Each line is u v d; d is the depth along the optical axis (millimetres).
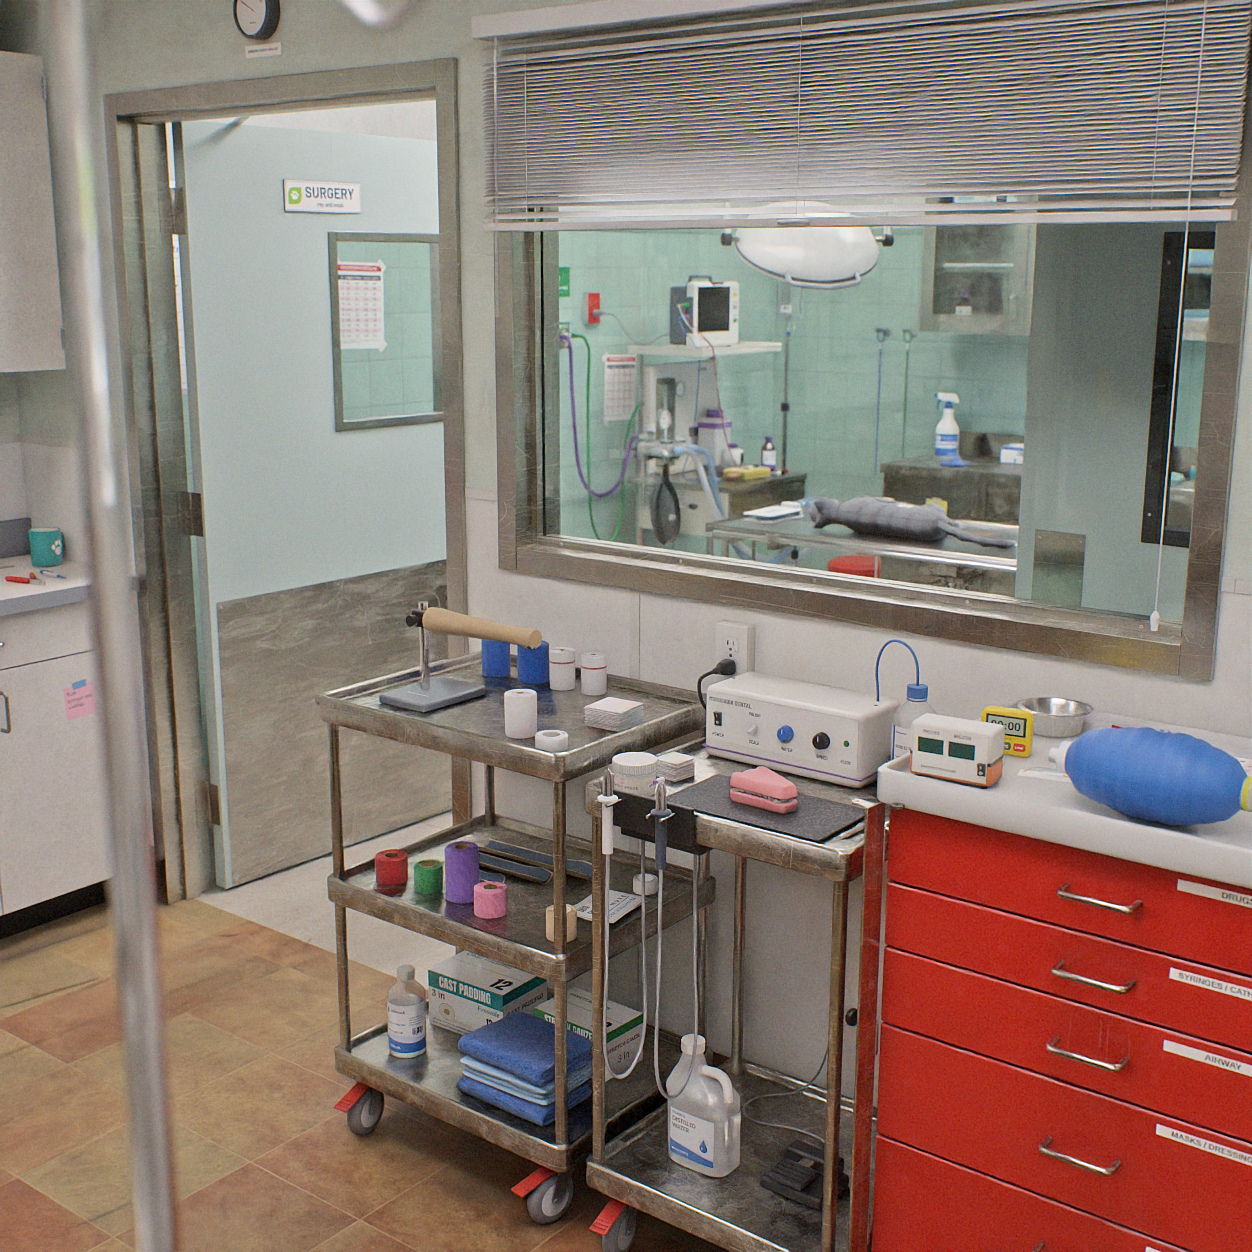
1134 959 2024
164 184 3901
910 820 2194
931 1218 2290
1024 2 2348
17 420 4274
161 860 4205
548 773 2593
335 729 2938
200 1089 3282
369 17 593
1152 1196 2067
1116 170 2292
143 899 687
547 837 3259
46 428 4203
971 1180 2236
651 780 2549
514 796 3358
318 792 4508
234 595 4182
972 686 2642
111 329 636
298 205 4154
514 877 3056
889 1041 2281
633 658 3083
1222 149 2202
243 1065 3381
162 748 4135
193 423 4036
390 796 4729
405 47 3174
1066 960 2083
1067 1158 2094
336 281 4285
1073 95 2318
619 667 3113
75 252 623
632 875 3068
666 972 3178
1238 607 2347
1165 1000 2007
